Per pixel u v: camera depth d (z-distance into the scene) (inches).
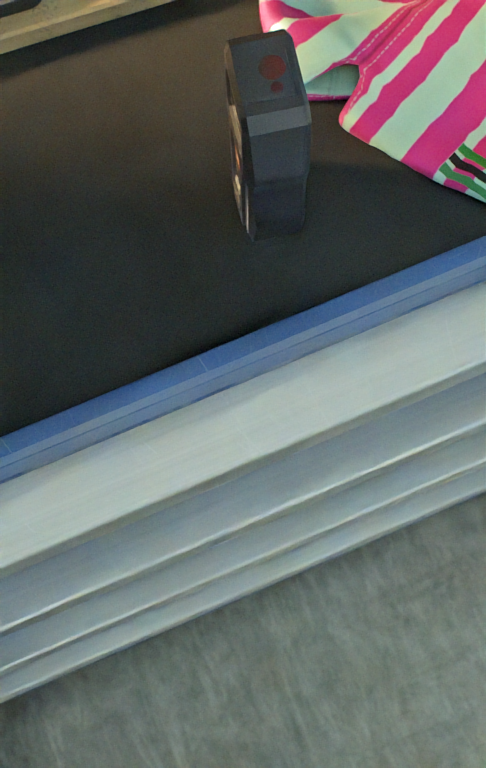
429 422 29.83
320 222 22.39
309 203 22.48
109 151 22.76
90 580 28.99
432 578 58.38
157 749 56.63
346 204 22.47
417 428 29.80
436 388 23.40
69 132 22.86
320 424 22.78
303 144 18.68
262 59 18.23
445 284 22.49
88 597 29.37
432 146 22.28
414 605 58.09
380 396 22.90
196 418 22.83
